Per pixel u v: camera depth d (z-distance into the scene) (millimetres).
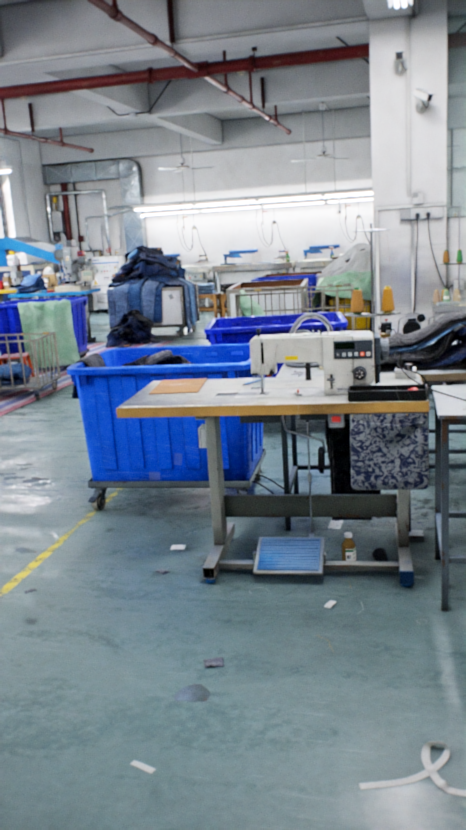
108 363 4470
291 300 7821
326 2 6178
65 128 14228
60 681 2523
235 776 2031
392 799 1915
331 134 14004
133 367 3837
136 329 10532
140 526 3844
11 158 14303
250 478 3991
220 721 2264
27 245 12555
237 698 2371
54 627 2882
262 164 14657
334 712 2273
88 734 2242
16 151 14480
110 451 4007
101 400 3935
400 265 6525
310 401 2926
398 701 2307
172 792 1986
